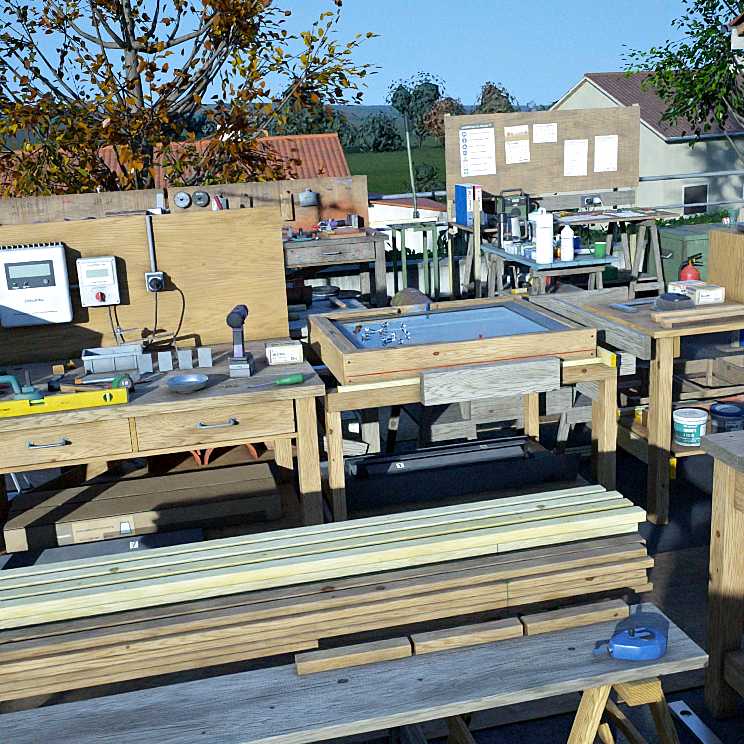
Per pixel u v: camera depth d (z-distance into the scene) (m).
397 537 2.364
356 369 3.491
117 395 3.320
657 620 2.139
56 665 2.021
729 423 4.181
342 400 3.474
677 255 8.205
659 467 4.082
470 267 8.231
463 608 2.214
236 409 3.394
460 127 8.007
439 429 4.628
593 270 6.644
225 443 3.416
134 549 3.668
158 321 4.056
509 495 3.902
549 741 2.776
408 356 3.525
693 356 6.808
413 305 4.280
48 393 3.500
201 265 4.043
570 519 2.416
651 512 4.171
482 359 3.596
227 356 3.911
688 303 4.200
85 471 4.139
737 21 9.405
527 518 2.434
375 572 2.309
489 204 8.231
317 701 1.908
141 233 3.956
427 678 1.966
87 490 4.008
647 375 5.475
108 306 3.962
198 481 4.043
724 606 2.743
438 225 8.514
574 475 4.027
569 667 1.978
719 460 2.672
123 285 3.988
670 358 3.970
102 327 4.009
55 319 3.860
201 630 2.089
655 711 2.087
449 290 8.420
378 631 2.177
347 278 8.182
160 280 3.963
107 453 3.324
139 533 3.785
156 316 3.888
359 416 5.817
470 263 8.223
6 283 3.784
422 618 2.195
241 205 7.725
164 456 4.655
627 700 1.964
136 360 3.778
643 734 2.785
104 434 3.306
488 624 2.106
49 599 2.143
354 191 7.952
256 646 2.115
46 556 3.619
